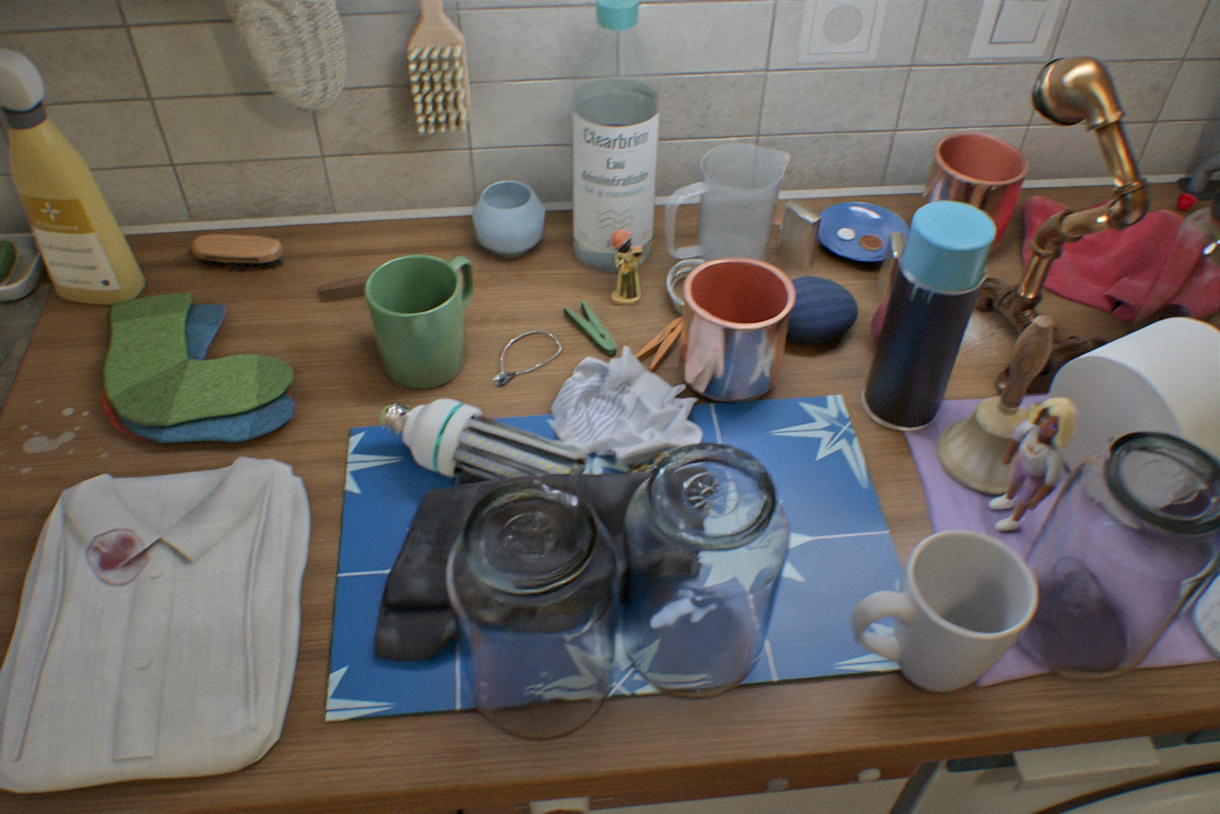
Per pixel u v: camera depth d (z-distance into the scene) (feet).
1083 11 3.280
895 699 2.359
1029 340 2.493
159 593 2.415
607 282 3.359
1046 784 2.719
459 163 3.465
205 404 2.874
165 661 2.305
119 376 2.946
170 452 2.836
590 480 2.572
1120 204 2.640
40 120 2.828
